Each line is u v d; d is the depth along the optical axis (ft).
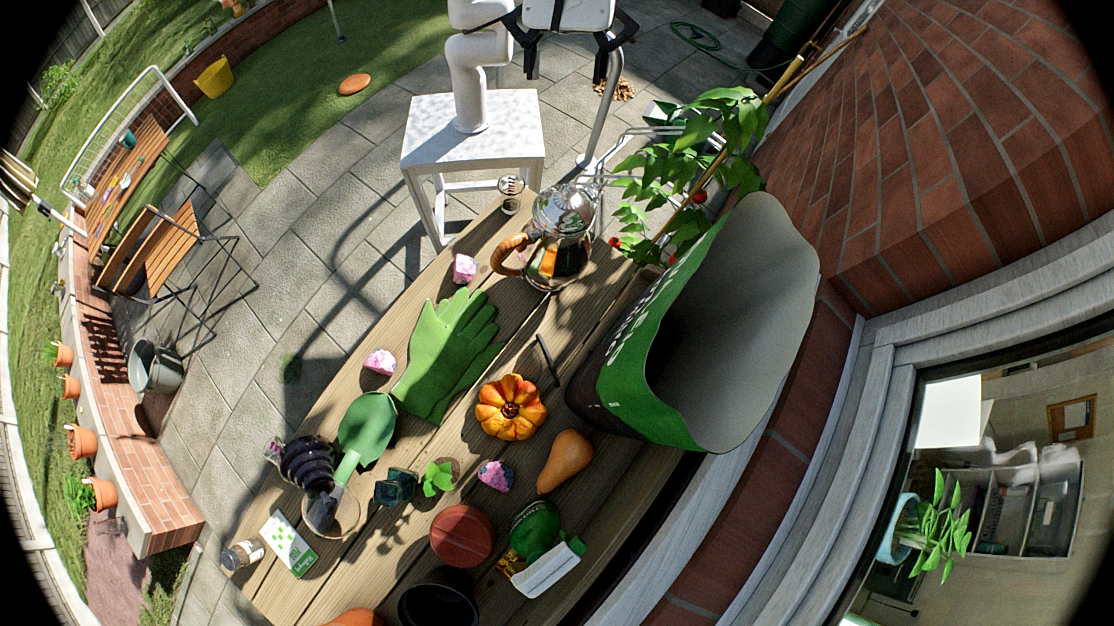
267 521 1.326
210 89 4.647
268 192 4.673
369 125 5.338
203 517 3.004
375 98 5.546
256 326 4.092
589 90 6.344
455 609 1.355
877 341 1.158
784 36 6.451
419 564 1.463
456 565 1.268
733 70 7.760
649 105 6.485
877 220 1.164
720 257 1.335
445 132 2.957
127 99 3.319
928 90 0.947
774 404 1.229
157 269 2.614
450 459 1.526
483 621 1.419
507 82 6.084
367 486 1.535
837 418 1.189
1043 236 0.352
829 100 2.899
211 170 4.558
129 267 1.861
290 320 4.231
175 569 2.349
